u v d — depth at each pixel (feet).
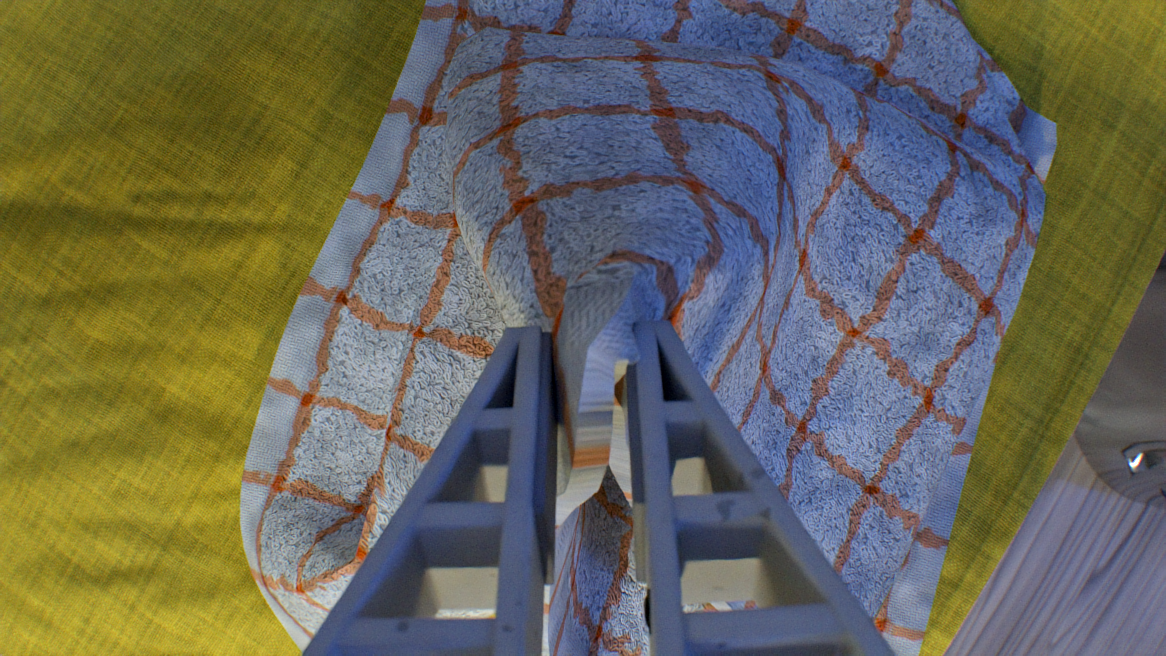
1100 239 0.709
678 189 0.384
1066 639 3.188
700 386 0.285
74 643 0.693
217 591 0.695
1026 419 0.703
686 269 0.338
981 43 0.716
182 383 0.703
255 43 0.715
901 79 0.642
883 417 0.586
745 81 0.502
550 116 0.438
